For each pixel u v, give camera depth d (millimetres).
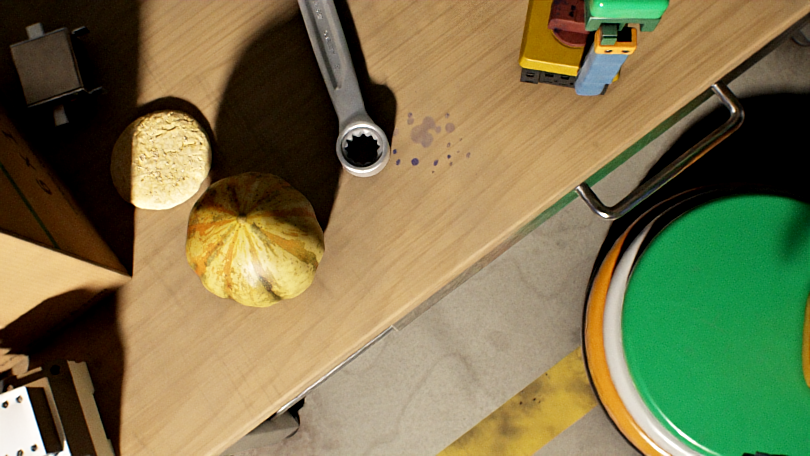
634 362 1356
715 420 1337
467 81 789
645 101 778
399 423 1539
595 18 584
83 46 813
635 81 781
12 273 622
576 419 1524
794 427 1329
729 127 871
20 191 657
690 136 1581
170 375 767
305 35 803
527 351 1544
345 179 783
